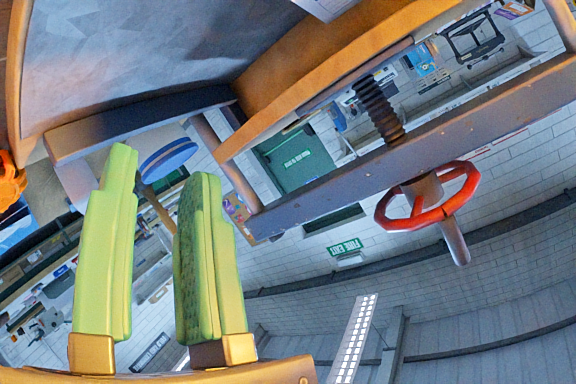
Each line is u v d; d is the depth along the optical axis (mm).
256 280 3931
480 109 181
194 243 92
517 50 1435
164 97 263
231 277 92
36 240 2657
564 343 1390
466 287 2488
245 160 2993
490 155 1885
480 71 1651
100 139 193
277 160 3016
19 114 116
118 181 79
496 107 174
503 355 1840
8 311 934
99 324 52
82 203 278
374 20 265
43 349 2235
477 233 2117
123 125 215
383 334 3212
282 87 351
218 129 2962
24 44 79
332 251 3039
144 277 3740
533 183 1779
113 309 58
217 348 76
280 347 4145
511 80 180
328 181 273
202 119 330
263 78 356
